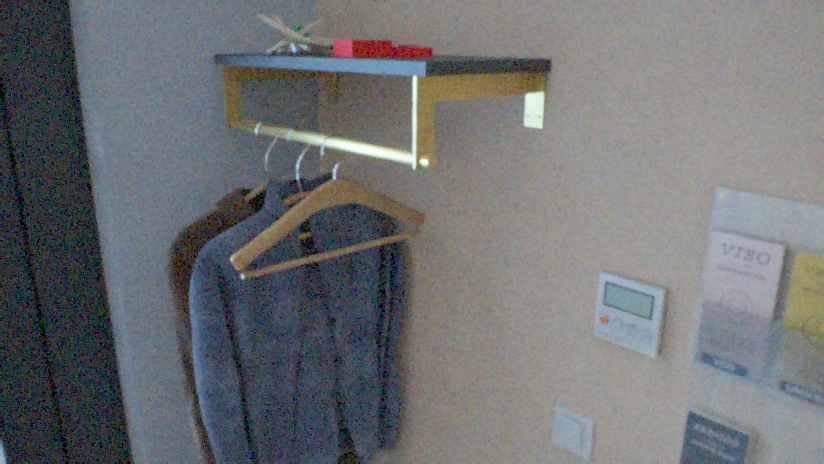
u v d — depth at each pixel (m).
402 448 1.695
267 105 1.591
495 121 1.245
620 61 1.024
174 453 1.625
